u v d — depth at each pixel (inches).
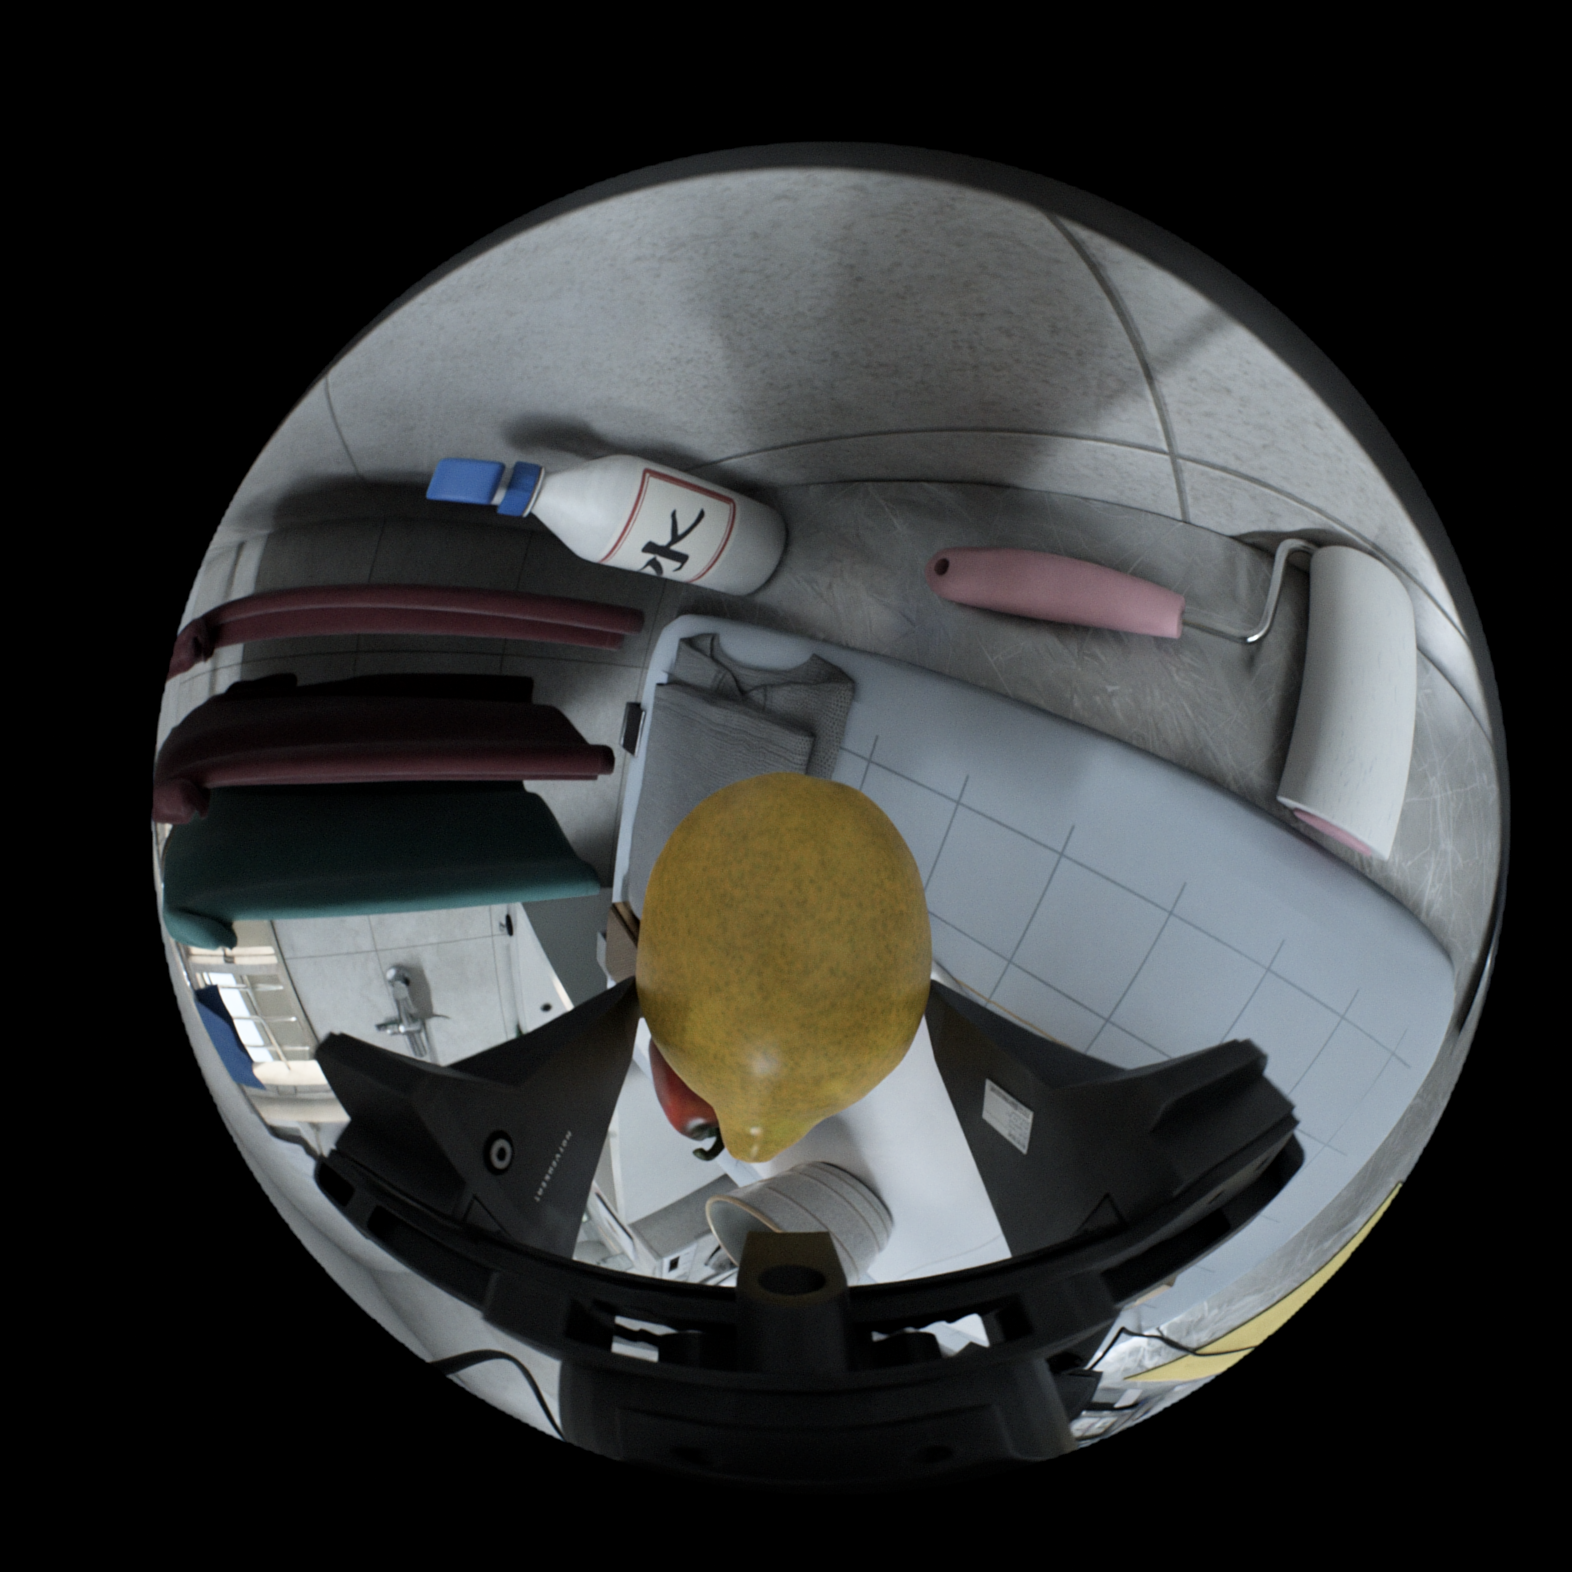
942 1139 8.40
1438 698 2.14
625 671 35.25
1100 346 2.58
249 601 3.54
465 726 15.61
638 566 9.86
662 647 14.18
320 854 11.29
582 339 3.88
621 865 16.61
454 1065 2.25
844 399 6.01
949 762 8.18
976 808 7.90
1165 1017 5.77
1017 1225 2.61
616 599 31.89
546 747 14.83
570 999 24.55
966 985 8.10
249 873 7.47
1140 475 5.02
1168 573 5.93
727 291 3.05
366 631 9.17
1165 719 6.36
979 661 8.48
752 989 3.41
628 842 16.07
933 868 8.47
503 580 24.86
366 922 24.56
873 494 9.65
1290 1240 2.66
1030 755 7.25
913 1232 8.87
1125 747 6.43
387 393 2.83
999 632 8.15
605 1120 3.35
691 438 8.78
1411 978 2.44
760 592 12.24
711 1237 32.27
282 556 9.38
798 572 11.30
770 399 6.41
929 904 8.57
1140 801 6.13
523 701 24.75
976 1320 7.36
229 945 4.70
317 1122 18.36
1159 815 5.94
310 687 13.29
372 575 17.04
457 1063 2.29
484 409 5.78
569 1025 3.24
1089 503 6.60
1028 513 7.42
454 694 21.10
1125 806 6.28
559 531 8.21
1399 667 2.16
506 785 25.74
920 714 8.51
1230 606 5.29
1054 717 7.25
